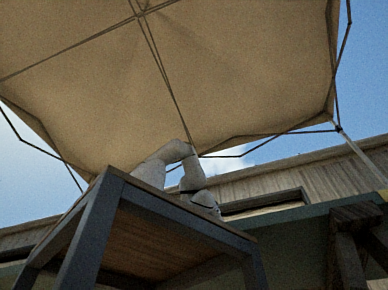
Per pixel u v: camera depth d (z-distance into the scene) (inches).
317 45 74.41
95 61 88.00
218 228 17.93
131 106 98.83
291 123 92.46
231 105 92.67
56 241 16.85
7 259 293.94
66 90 88.87
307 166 176.76
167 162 35.72
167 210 15.31
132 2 85.96
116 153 108.12
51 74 84.80
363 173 155.94
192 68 90.40
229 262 20.30
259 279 17.53
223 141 97.24
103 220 11.69
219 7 76.37
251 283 17.60
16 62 79.18
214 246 17.69
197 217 16.99
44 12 74.53
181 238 19.51
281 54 79.48
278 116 93.30
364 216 17.82
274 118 93.73
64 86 88.00
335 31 66.96
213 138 100.32
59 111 91.94
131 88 97.05
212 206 32.89
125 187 14.03
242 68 88.81
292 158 177.91
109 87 95.32
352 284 16.34
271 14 71.71
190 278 22.99
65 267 9.72
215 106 93.98
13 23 72.95
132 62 94.98
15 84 82.84
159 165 27.60
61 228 15.74
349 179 155.97
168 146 34.71
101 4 80.78
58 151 95.50
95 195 12.45
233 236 18.66
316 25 70.52
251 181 185.44
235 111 93.56
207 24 82.18
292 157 178.39
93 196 12.71
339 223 18.23
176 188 199.57
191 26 86.45
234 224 22.61
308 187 163.72
